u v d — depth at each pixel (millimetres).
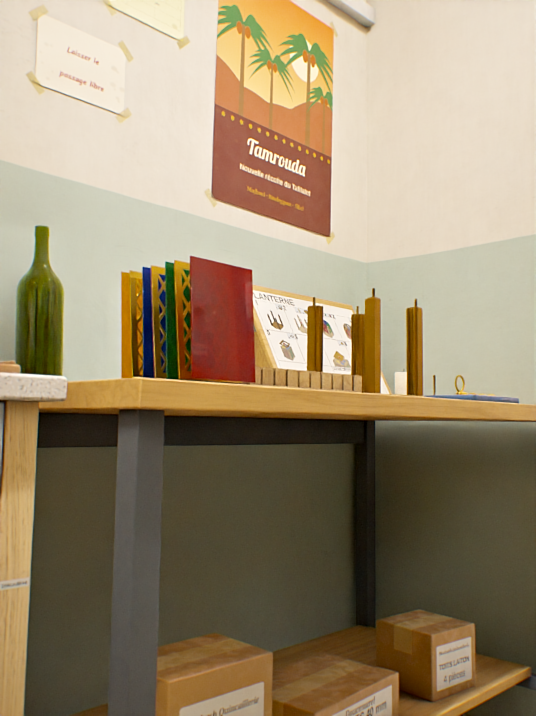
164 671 1018
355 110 2209
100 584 1461
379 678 1333
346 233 2136
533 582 1757
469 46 2015
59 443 1356
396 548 2034
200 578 1650
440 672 1466
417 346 1359
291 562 1872
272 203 1906
